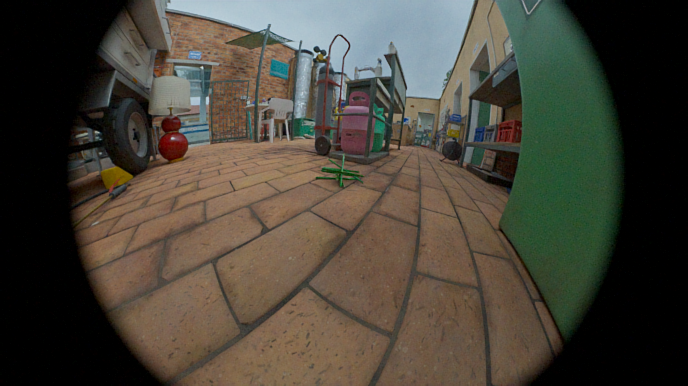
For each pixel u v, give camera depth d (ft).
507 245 0.395
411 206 1.003
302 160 2.353
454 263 0.425
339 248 0.579
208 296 0.176
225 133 7.611
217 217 0.593
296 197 1.019
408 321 0.229
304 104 11.527
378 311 0.282
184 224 0.403
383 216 0.857
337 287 0.376
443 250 0.523
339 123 3.437
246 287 0.284
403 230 0.713
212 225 0.506
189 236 0.356
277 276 0.374
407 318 0.241
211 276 0.252
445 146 4.086
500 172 2.418
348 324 0.238
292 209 0.851
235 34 4.435
